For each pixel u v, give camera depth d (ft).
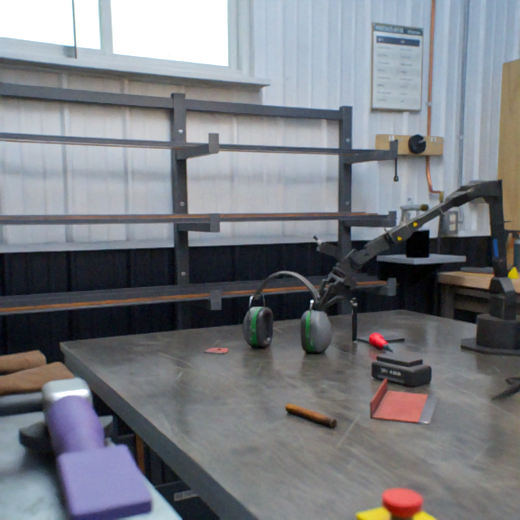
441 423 3.896
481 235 11.377
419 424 3.876
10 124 7.902
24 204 8.024
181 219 8.053
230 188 9.243
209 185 9.100
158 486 7.763
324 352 5.782
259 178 9.444
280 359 5.525
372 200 10.377
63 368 4.048
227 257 9.307
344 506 2.830
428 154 10.571
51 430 2.771
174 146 8.190
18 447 3.100
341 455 3.395
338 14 9.832
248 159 9.337
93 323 8.505
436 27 10.669
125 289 8.265
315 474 3.158
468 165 11.213
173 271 8.955
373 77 10.105
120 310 8.662
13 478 2.752
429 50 10.645
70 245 8.242
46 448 2.977
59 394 3.031
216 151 7.763
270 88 9.416
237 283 8.969
